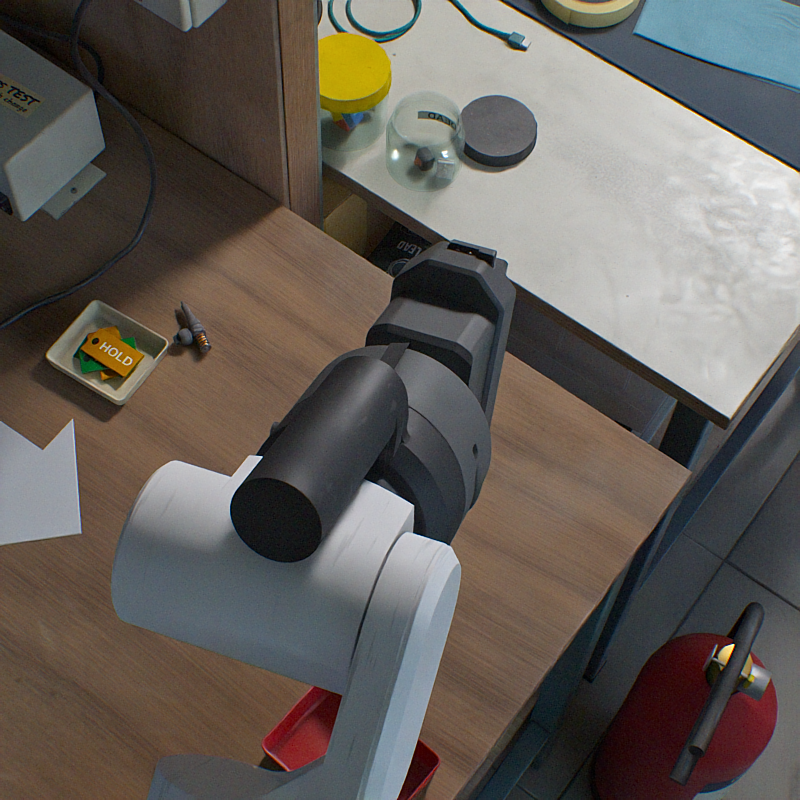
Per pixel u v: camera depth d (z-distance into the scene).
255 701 1.005
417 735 0.561
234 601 0.522
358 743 0.510
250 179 1.217
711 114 1.266
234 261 1.180
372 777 0.510
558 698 1.512
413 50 1.294
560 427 1.116
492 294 0.665
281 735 0.987
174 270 1.174
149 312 1.154
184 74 1.159
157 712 0.999
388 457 0.566
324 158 1.233
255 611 0.521
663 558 1.881
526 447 1.106
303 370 1.133
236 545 0.525
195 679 1.011
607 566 1.061
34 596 1.037
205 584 0.524
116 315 1.141
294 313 1.158
